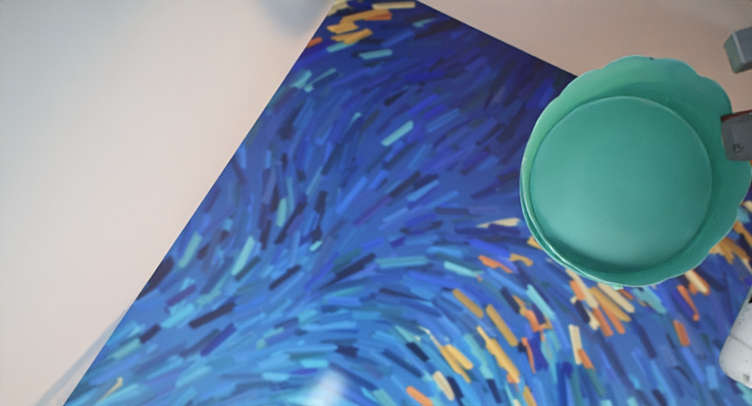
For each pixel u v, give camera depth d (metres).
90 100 1.153
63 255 1.261
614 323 1.504
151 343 1.487
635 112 1.282
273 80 1.577
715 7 1.406
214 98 1.426
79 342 1.411
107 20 1.111
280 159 1.573
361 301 1.509
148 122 1.293
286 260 1.526
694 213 1.278
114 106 1.204
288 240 1.535
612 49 1.544
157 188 1.400
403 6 1.652
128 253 1.415
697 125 1.262
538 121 1.172
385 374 1.478
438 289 1.516
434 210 1.552
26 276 1.208
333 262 1.526
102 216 1.301
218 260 1.525
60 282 1.286
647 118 1.281
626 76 1.220
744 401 1.474
